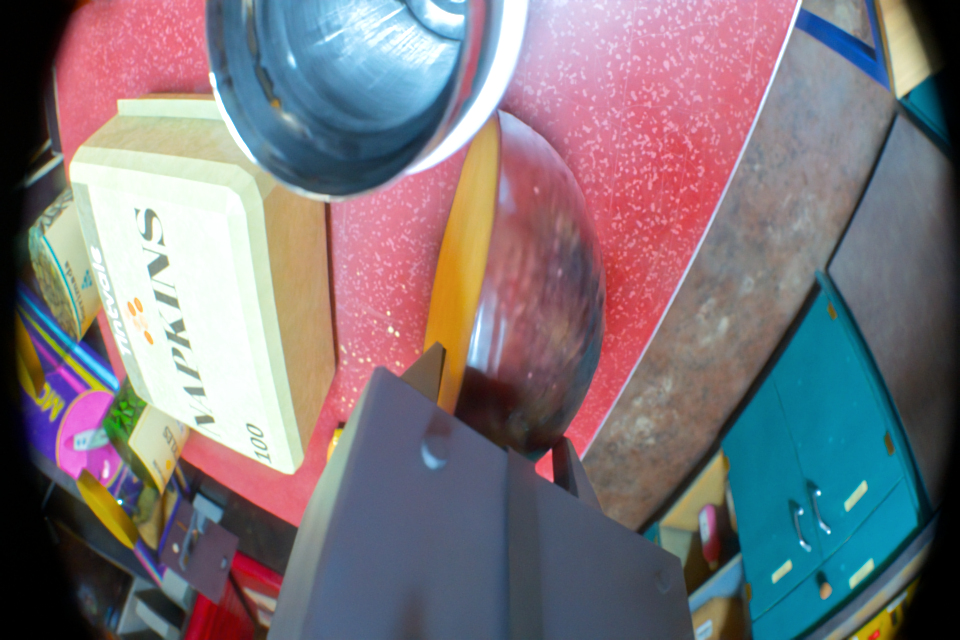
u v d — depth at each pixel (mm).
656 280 243
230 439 233
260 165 70
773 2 153
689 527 1830
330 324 272
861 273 971
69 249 187
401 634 60
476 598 73
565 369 141
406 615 63
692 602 1453
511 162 137
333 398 329
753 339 1382
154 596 2124
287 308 202
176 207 150
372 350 297
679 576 116
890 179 859
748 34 165
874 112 881
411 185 232
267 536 2269
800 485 1041
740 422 1443
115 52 191
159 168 148
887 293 844
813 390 1088
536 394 136
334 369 293
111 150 149
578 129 206
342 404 331
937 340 620
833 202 1069
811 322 1160
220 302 174
